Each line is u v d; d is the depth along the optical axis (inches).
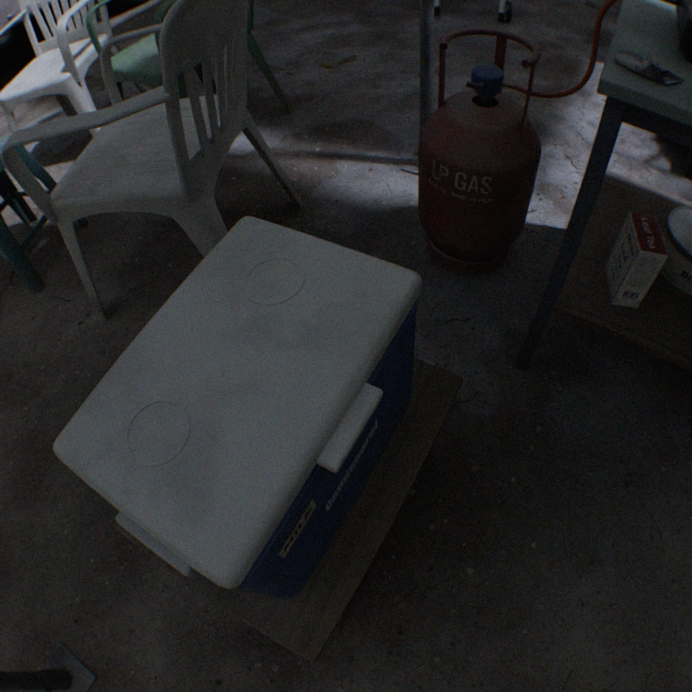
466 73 76.65
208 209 39.60
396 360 22.85
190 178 35.75
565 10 96.60
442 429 41.81
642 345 32.72
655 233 30.20
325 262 22.12
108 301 54.61
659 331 32.97
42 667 32.32
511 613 32.76
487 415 42.02
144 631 34.42
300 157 65.69
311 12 102.59
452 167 38.92
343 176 62.17
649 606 31.00
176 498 16.73
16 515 40.74
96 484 17.35
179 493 16.83
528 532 36.02
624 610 31.27
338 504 24.27
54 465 43.47
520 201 41.49
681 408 39.70
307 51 87.65
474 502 37.99
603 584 32.73
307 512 19.61
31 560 38.16
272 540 17.21
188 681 32.04
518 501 37.53
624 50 21.03
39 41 135.77
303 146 67.21
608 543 34.43
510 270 50.68
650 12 25.29
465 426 41.71
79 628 34.61
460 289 49.90
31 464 43.73
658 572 32.32
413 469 28.71
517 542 35.72
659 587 31.64
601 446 39.01
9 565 37.91
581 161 60.44
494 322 47.25
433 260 52.44
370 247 54.41
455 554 35.89
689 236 32.99
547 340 45.47
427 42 46.00
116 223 62.77
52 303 55.85
